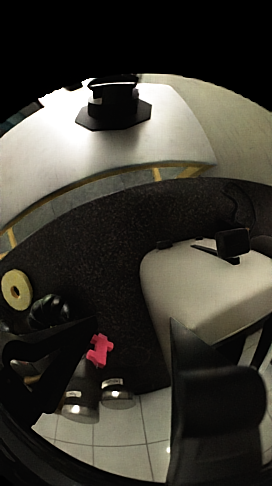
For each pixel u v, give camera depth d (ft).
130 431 1.106
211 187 0.636
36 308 0.667
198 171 0.960
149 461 0.739
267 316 0.296
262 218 0.739
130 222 0.706
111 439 1.031
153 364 1.246
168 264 0.474
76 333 0.280
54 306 0.685
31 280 0.754
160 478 0.525
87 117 0.357
